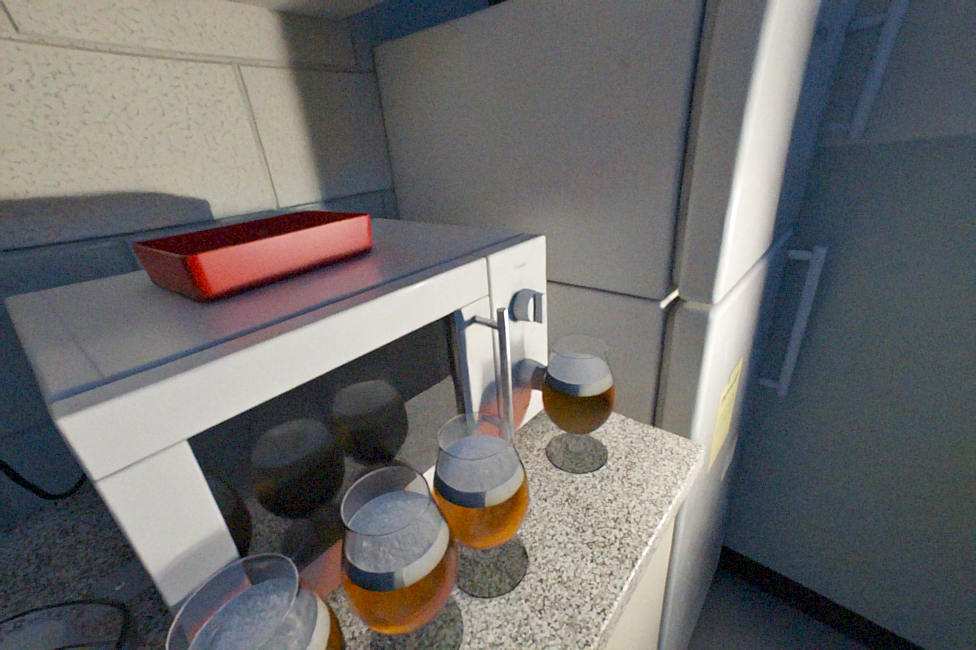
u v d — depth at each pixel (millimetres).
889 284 842
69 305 402
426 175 754
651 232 528
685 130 471
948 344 825
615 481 504
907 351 863
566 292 647
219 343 300
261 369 295
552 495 492
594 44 493
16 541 505
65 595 436
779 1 392
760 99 428
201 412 273
